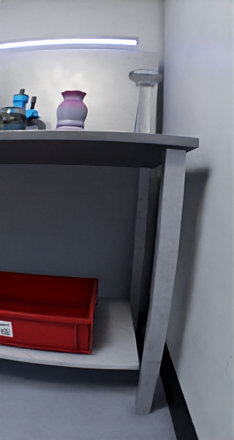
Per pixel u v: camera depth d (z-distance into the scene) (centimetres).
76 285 115.4
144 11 125.1
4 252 141.4
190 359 63.5
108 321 104.9
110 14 125.0
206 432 41.1
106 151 75.6
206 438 39.9
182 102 91.5
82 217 140.1
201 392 50.9
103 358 77.8
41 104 123.6
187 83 83.7
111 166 137.3
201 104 69.7
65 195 138.5
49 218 139.7
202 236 67.4
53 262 142.7
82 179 137.7
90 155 87.0
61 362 73.9
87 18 125.1
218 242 56.5
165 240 65.0
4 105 122.9
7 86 121.5
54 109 124.1
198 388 53.3
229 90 50.0
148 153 75.3
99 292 145.3
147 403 71.8
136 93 124.1
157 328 67.9
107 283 144.8
